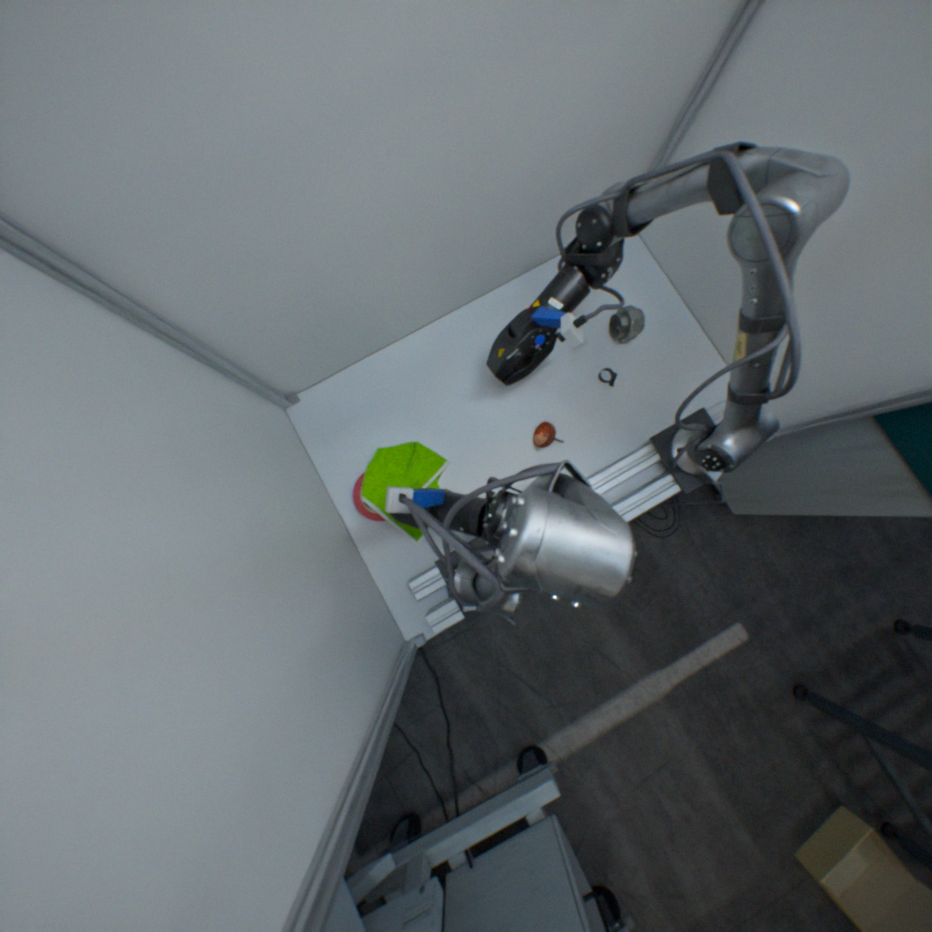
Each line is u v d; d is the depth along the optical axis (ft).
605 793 4.480
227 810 0.729
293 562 1.487
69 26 0.730
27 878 0.458
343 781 1.086
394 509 1.573
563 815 4.451
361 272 1.748
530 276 2.551
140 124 0.908
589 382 2.460
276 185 1.199
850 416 1.891
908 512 2.736
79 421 0.884
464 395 2.448
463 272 2.174
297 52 0.936
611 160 1.946
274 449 1.919
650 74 1.569
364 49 1.000
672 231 2.338
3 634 0.556
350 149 1.216
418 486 2.311
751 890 4.356
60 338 0.964
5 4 0.675
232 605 1.039
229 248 1.309
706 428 1.977
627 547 0.674
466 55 1.141
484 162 1.539
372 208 1.462
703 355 2.483
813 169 1.018
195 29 0.816
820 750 4.539
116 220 1.061
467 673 4.644
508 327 2.088
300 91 1.011
